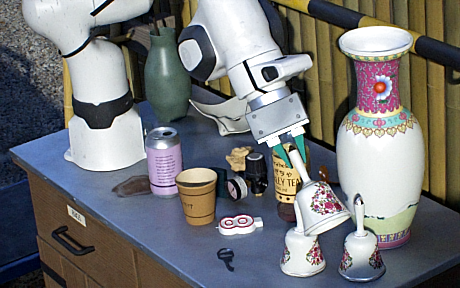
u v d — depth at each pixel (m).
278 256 2.066
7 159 4.523
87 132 2.401
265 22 1.839
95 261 2.391
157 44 2.535
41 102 4.993
